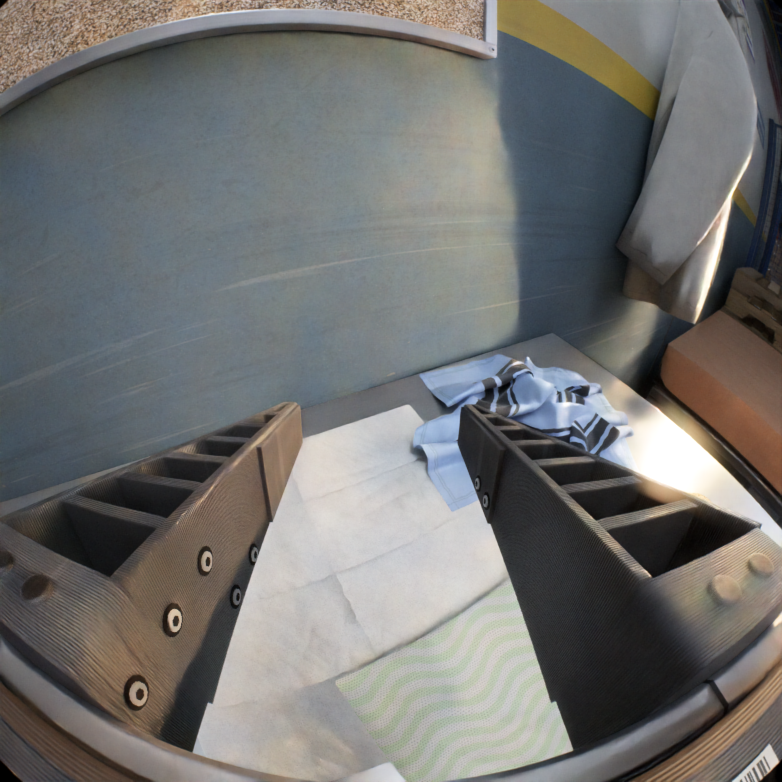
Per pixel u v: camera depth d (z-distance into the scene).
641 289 0.566
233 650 0.185
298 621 0.212
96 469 0.302
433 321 0.429
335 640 0.202
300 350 0.363
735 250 1.187
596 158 0.388
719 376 0.738
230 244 0.264
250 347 0.331
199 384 0.324
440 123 0.278
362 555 0.260
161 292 0.254
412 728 0.144
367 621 0.216
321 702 0.162
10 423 0.209
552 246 0.452
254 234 0.270
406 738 0.138
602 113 0.339
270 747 0.127
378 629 0.211
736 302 1.176
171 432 0.335
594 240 0.492
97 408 0.271
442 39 0.201
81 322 0.222
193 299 0.274
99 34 0.079
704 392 0.770
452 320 0.444
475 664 0.181
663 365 0.903
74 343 0.227
